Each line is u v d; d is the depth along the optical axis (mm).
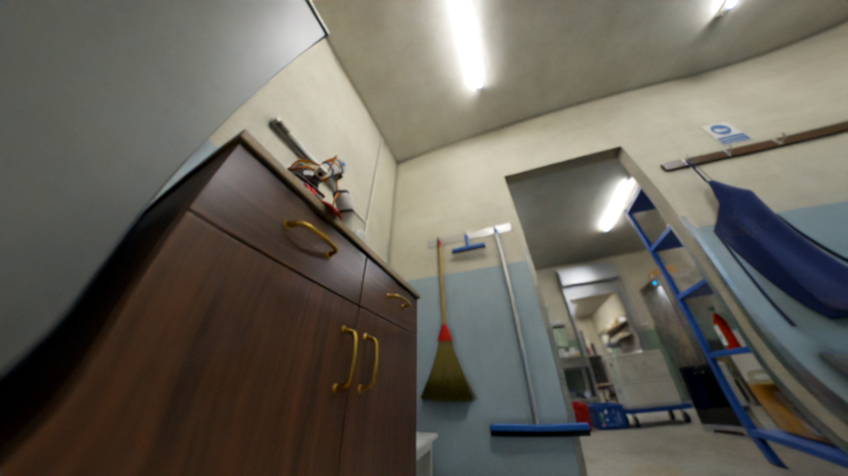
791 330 739
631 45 1527
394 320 769
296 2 689
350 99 1834
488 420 1066
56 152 196
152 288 221
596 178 2750
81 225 208
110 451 158
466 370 1233
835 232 826
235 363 289
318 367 426
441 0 1414
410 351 835
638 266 4116
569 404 968
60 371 187
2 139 172
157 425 193
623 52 1580
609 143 1628
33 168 182
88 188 217
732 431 1276
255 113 925
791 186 969
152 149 289
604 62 1665
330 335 477
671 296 3092
